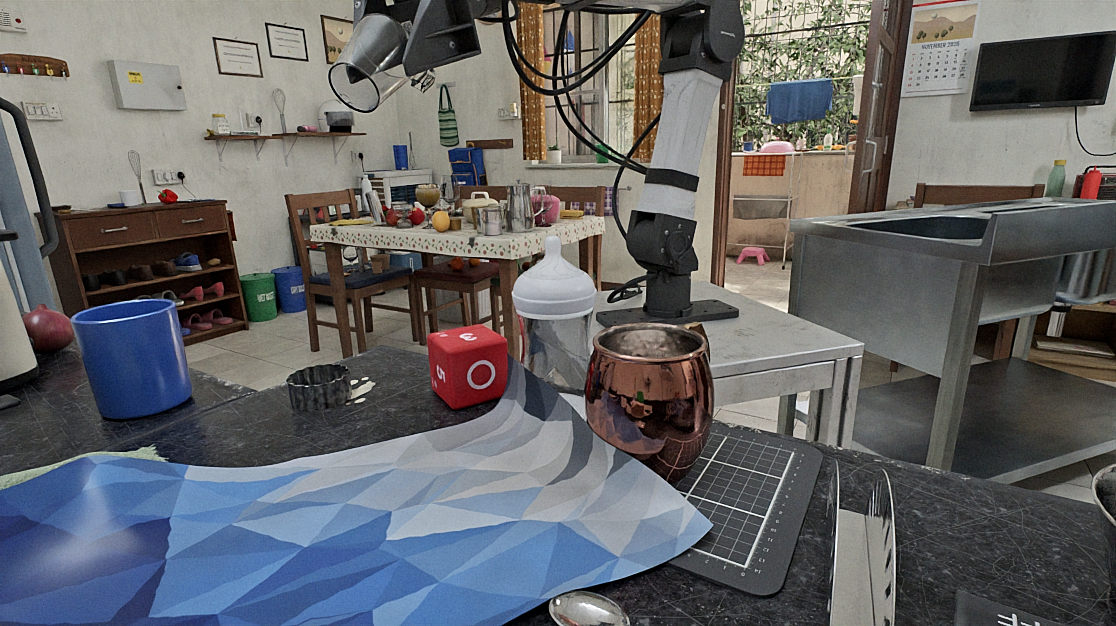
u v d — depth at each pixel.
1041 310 1.582
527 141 4.162
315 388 0.519
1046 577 0.303
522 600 0.293
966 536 0.336
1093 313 2.813
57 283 3.079
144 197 3.335
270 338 3.532
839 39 7.698
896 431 1.767
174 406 0.538
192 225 3.342
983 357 2.882
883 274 1.518
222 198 3.786
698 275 3.861
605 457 0.386
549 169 4.273
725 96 3.477
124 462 0.377
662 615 0.286
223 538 0.353
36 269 1.396
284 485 0.407
